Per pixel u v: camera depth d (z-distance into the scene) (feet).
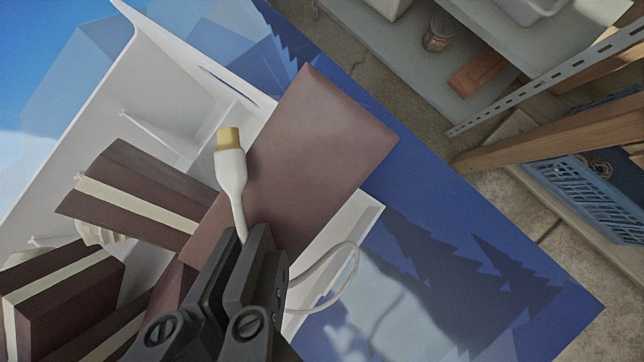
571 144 1.779
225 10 1.126
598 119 1.528
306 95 0.322
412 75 3.269
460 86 3.062
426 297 0.941
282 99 0.326
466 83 2.990
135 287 0.786
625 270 2.730
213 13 1.130
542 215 3.367
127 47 0.654
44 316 0.454
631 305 3.177
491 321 0.914
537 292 0.909
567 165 2.404
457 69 3.223
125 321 0.579
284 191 0.370
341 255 0.854
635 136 1.425
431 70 3.252
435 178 0.978
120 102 0.719
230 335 0.212
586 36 1.885
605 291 3.218
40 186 0.666
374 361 0.937
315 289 0.896
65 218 0.782
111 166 0.447
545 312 0.901
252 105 0.644
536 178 2.853
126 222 0.490
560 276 0.907
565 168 2.454
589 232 2.795
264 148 0.348
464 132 3.556
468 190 0.962
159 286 0.628
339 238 0.969
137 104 0.767
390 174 0.994
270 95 1.070
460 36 3.259
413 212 0.973
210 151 0.716
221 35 1.117
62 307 0.482
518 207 3.403
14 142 1.162
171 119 0.914
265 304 0.254
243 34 1.108
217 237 0.399
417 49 3.294
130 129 0.796
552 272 0.910
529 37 1.923
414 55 3.291
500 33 1.945
